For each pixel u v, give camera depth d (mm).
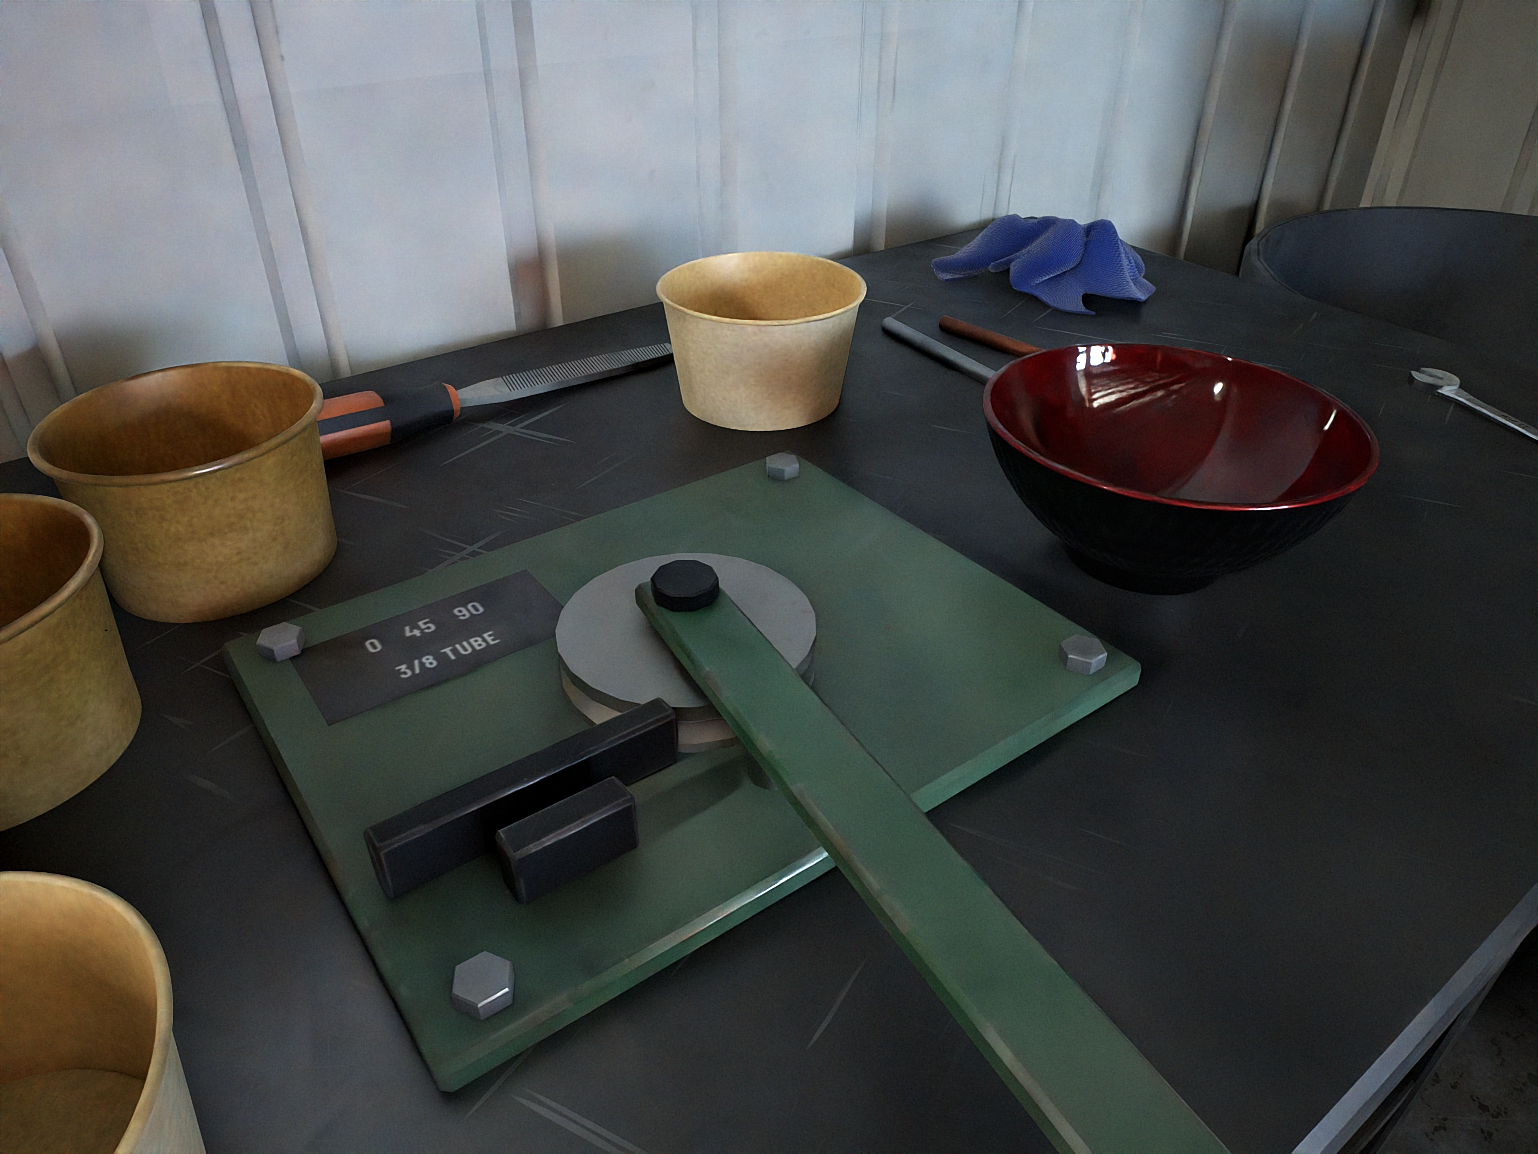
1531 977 1138
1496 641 426
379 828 298
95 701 353
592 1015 287
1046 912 315
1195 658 417
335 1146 256
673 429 587
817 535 471
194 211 578
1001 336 681
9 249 539
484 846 315
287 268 629
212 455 497
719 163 774
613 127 703
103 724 359
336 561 475
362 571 468
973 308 750
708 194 781
